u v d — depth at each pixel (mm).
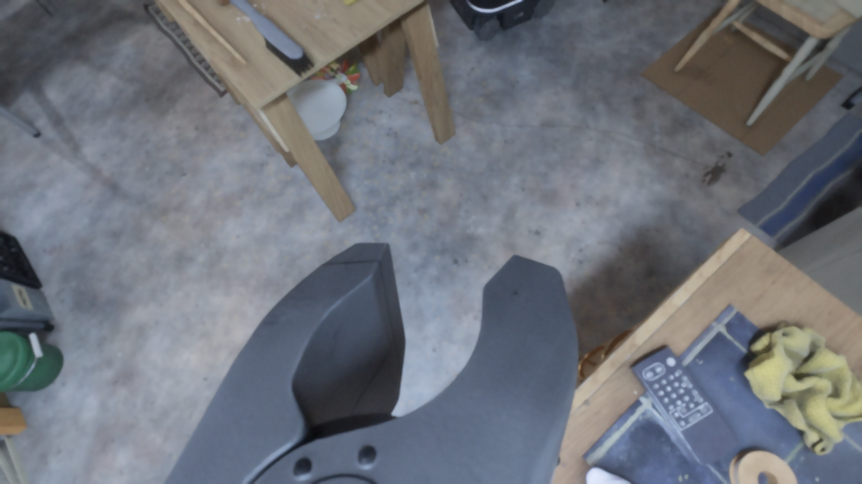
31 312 1569
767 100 1654
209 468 82
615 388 587
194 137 1950
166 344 1589
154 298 1662
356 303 126
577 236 1640
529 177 1753
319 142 1892
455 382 93
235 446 85
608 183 1718
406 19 1378
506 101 1907
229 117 1981
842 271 896
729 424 558
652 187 1698
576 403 583
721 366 586
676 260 1578
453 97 1936
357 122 1919
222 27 1173
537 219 1679
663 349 584
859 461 533
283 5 1190
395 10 1153
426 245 1669
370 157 1843
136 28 2253
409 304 1584
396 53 1691
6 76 2183
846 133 1720
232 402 93
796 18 1406
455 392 91
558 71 1952
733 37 1953
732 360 588
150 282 1689
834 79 1829
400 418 87
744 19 1883
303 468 80
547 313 113
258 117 1364
